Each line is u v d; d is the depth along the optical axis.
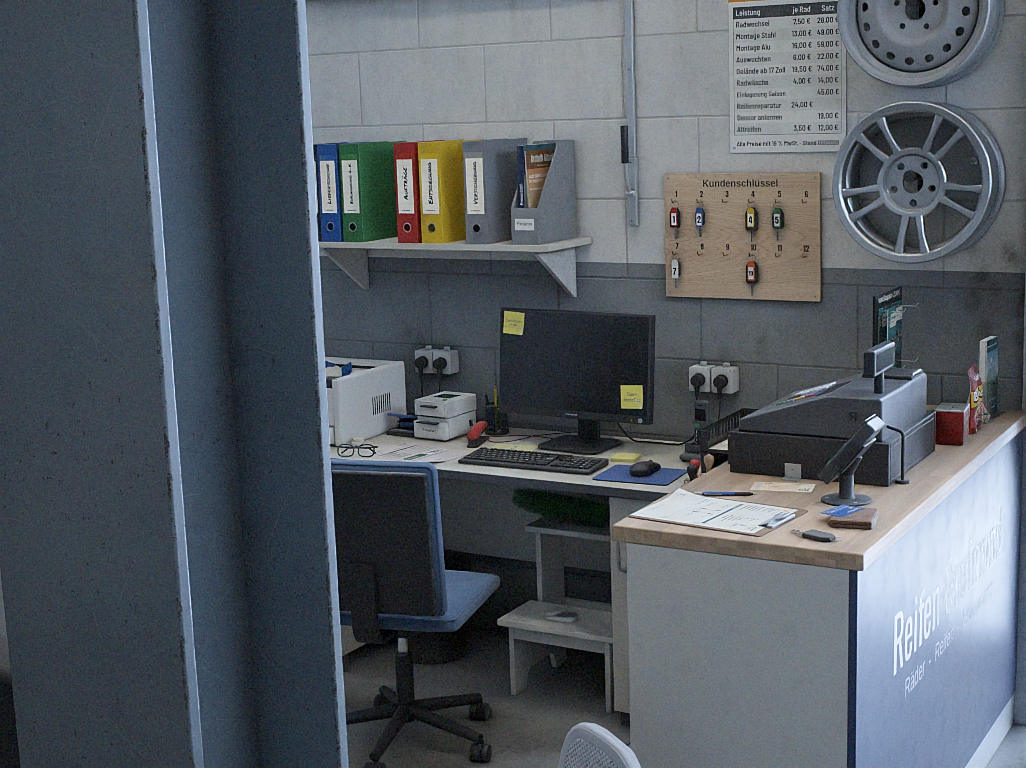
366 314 5.419
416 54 5.131
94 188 0.800
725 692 3.199
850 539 3.097
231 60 0.904
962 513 3.712
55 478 0.852
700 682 3.225
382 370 5.104
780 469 3.623
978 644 3.951
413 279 5.292
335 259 5.212
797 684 3.112
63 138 0.805
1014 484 4.206
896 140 4.370
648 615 3.261
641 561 3.247
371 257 5.366
